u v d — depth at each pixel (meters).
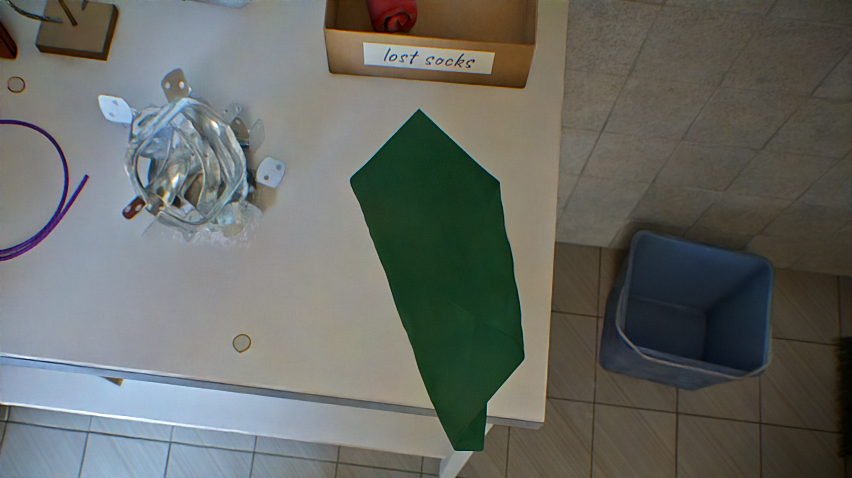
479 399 0.737
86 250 0.773
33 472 1.614
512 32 0.837
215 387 0.764
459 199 0.789
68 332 0.753
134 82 0.820
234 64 0.826
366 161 0.801
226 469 1.621
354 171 0.798
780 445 1.648
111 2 0.843
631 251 1.470
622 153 1.363
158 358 0.748
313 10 0.844
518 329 0.748
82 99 0.814
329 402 0.767
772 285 1.457
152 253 0.774
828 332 1.710
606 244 1.733
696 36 1.057
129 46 0.830
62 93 0.816
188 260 0.772
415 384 0.745
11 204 0.784
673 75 1.142
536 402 0.742
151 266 0.770
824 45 1.044
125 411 1.422
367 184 0.787
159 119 0.691
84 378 1.436
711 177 1.405
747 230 1.587
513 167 0.801
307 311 0.761
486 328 0.757
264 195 0.790
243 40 0.834
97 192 0.789
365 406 0.764
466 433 0.746
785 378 1.683
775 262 1.717
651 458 1.638
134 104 0.813
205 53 0.829
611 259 1.744
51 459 1.621
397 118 0.813
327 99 0.818
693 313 1.713
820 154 1.293
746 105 1.189
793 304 1.724
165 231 0.779
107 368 0.747
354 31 0.757
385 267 0.762
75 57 0.826
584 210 1.588
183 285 0.766
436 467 1.627
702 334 1.701
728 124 1.242
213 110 0.699
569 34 1.083
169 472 1.618
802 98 1.157
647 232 1.479
